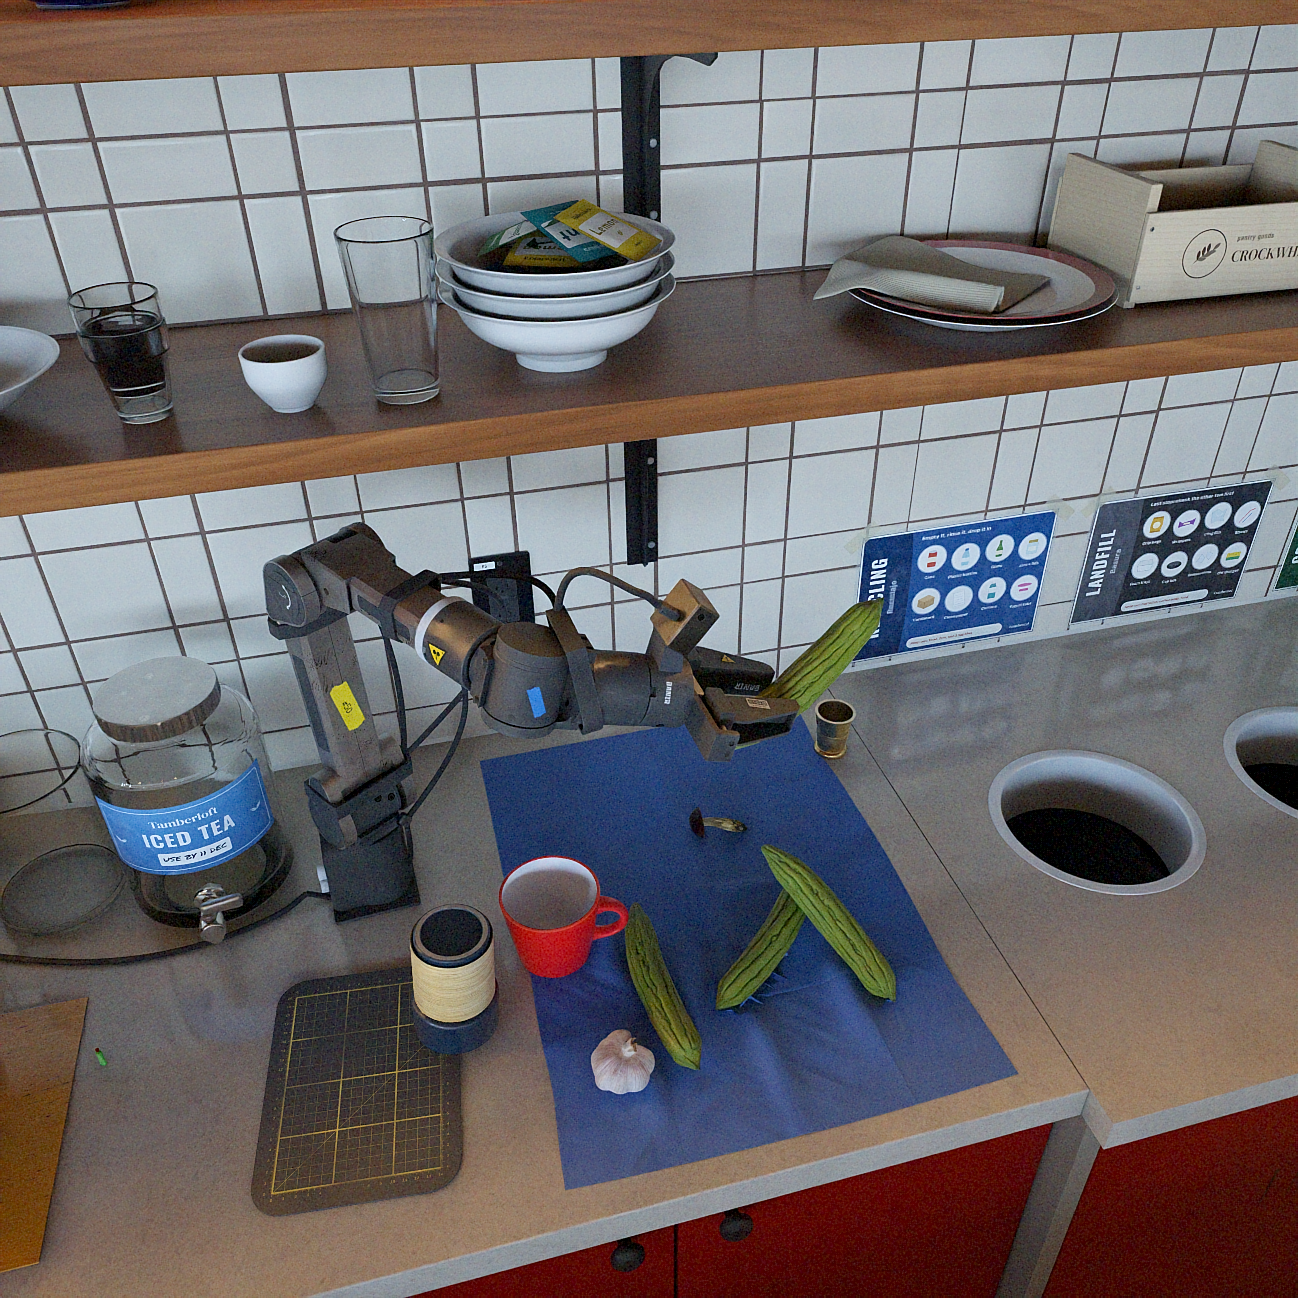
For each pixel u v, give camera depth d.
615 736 1.421
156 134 0.975
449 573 0.916
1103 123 1.192
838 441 1.326
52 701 1.251
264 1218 0.917
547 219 0.906
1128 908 1.178
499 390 0.927
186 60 0.697
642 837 1.272
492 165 1.058
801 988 1.098
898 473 1.374
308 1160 0.955
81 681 1.248
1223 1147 1.124
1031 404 1.368
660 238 0.945
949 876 1.219
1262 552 1.614
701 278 1.173
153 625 1.231
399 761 1.140
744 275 1.182
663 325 1.055
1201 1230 1.231
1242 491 1.535
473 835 1.279
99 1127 0.985
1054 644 1.579
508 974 1.117
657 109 1.064
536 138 1.054
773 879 1.214
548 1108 0.995
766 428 1.291
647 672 0.847
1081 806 1.419
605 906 1.098
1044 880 1.212
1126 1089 1.004
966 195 1.196
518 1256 0.911
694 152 1.099
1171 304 1.088
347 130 1.010
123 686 1.087
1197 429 1.456
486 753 1.398
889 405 0.967
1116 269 1.081
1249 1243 1.290
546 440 0.902
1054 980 1.103
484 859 1.248
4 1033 1.063
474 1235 0.903
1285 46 1.195
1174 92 1.192
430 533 1.256
